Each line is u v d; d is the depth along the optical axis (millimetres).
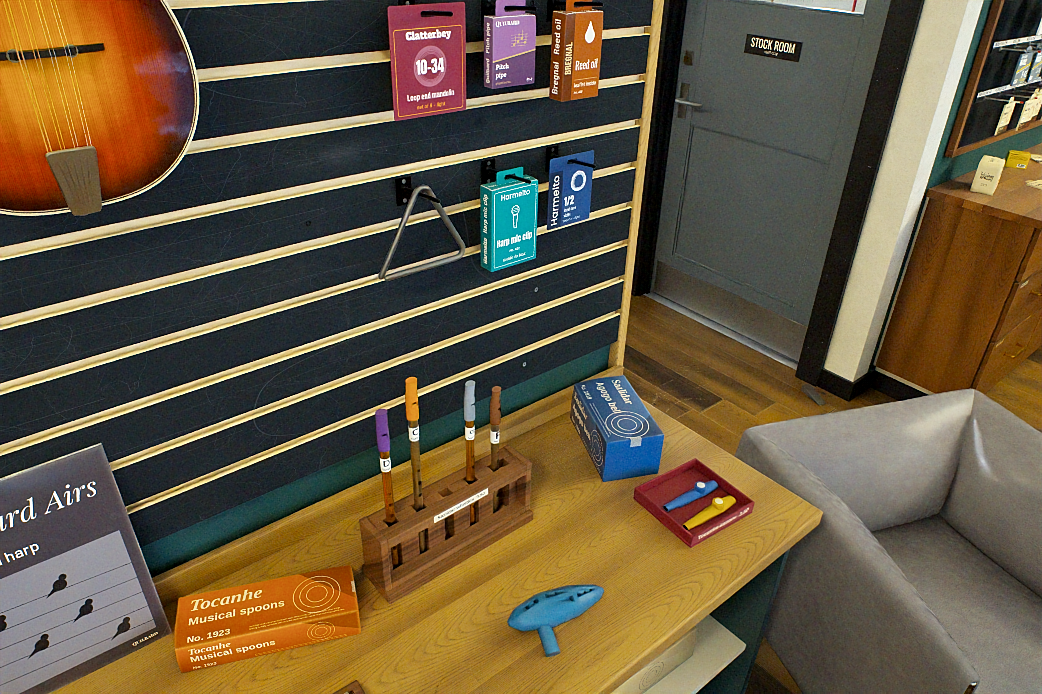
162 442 953
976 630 1470
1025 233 2476
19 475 845
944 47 2360
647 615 1055
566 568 1128
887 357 3020
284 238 943
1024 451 1647
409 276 1100
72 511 890
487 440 1355
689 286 3651
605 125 1232
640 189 1352
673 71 3286
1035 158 3061
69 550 898
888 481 1674
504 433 1379
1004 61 2598
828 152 2865
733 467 1345
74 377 846
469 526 1159
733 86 3103
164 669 958
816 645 1482
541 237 1245
